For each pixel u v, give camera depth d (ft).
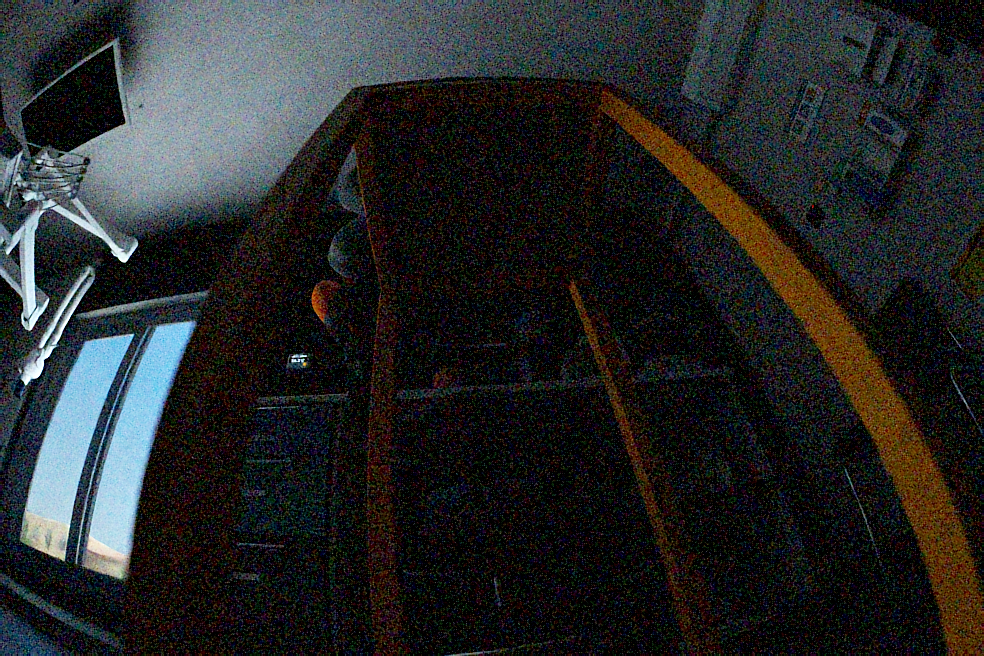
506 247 2.247
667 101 7.189
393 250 2.111
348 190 3.194
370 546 1.314
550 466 4.853
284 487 2.576
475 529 2.562
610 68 6.526
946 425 2.791
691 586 1.284
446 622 3.507
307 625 1.989
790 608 2.510
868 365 0.552
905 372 0.518
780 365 5.714
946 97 1.964
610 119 1.636
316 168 0.813
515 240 2.220
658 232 9.003
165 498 0.309
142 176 5.525
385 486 1.473
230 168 6.359
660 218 8.986
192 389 0.403
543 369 5.810
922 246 2.979
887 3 2.026
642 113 1.262
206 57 4.348
